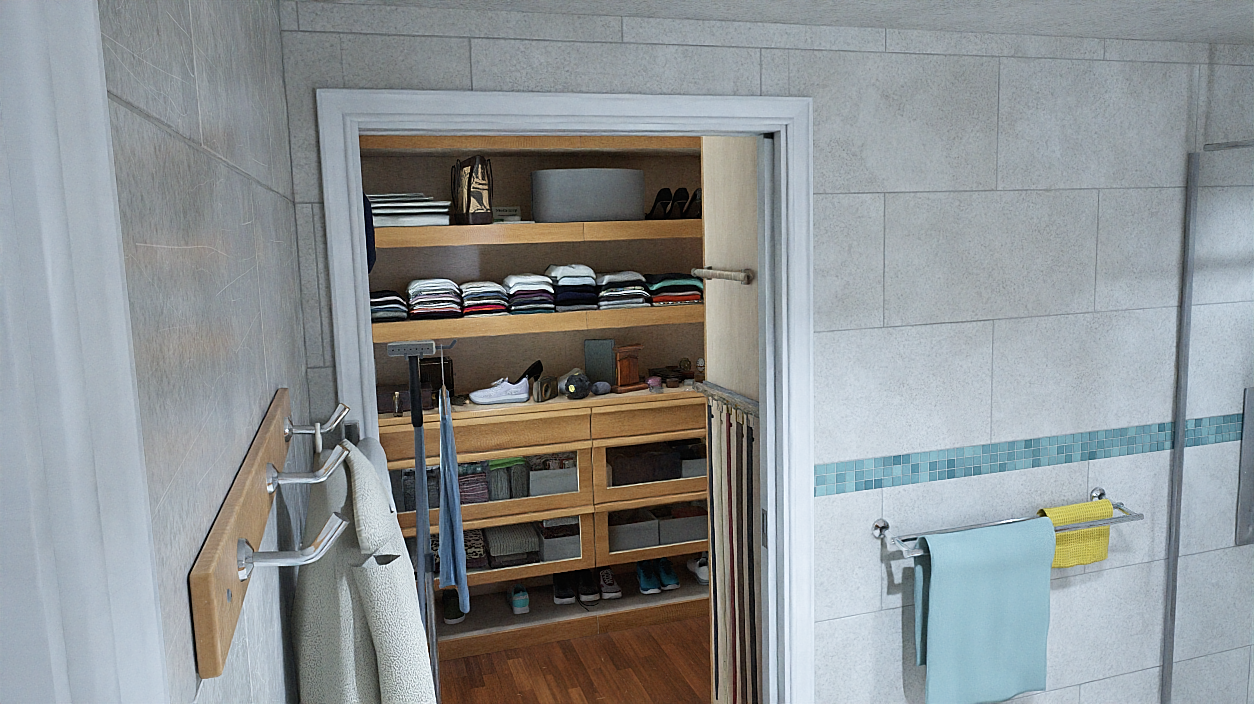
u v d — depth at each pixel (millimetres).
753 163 2207
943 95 1976
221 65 738
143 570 320
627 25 1740
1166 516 2327
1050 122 2072
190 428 499
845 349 1974
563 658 3791
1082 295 2159
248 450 738
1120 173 2152
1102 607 2296
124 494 306
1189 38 2127
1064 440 2194
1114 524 2275
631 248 4309
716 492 2588
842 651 2064
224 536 517
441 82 1645
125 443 310
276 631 849
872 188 1948
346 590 881
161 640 331
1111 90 2115
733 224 2346
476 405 3818
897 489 2059
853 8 1729
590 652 3838
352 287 1630
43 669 262
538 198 3882
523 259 4154
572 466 3929
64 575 272
